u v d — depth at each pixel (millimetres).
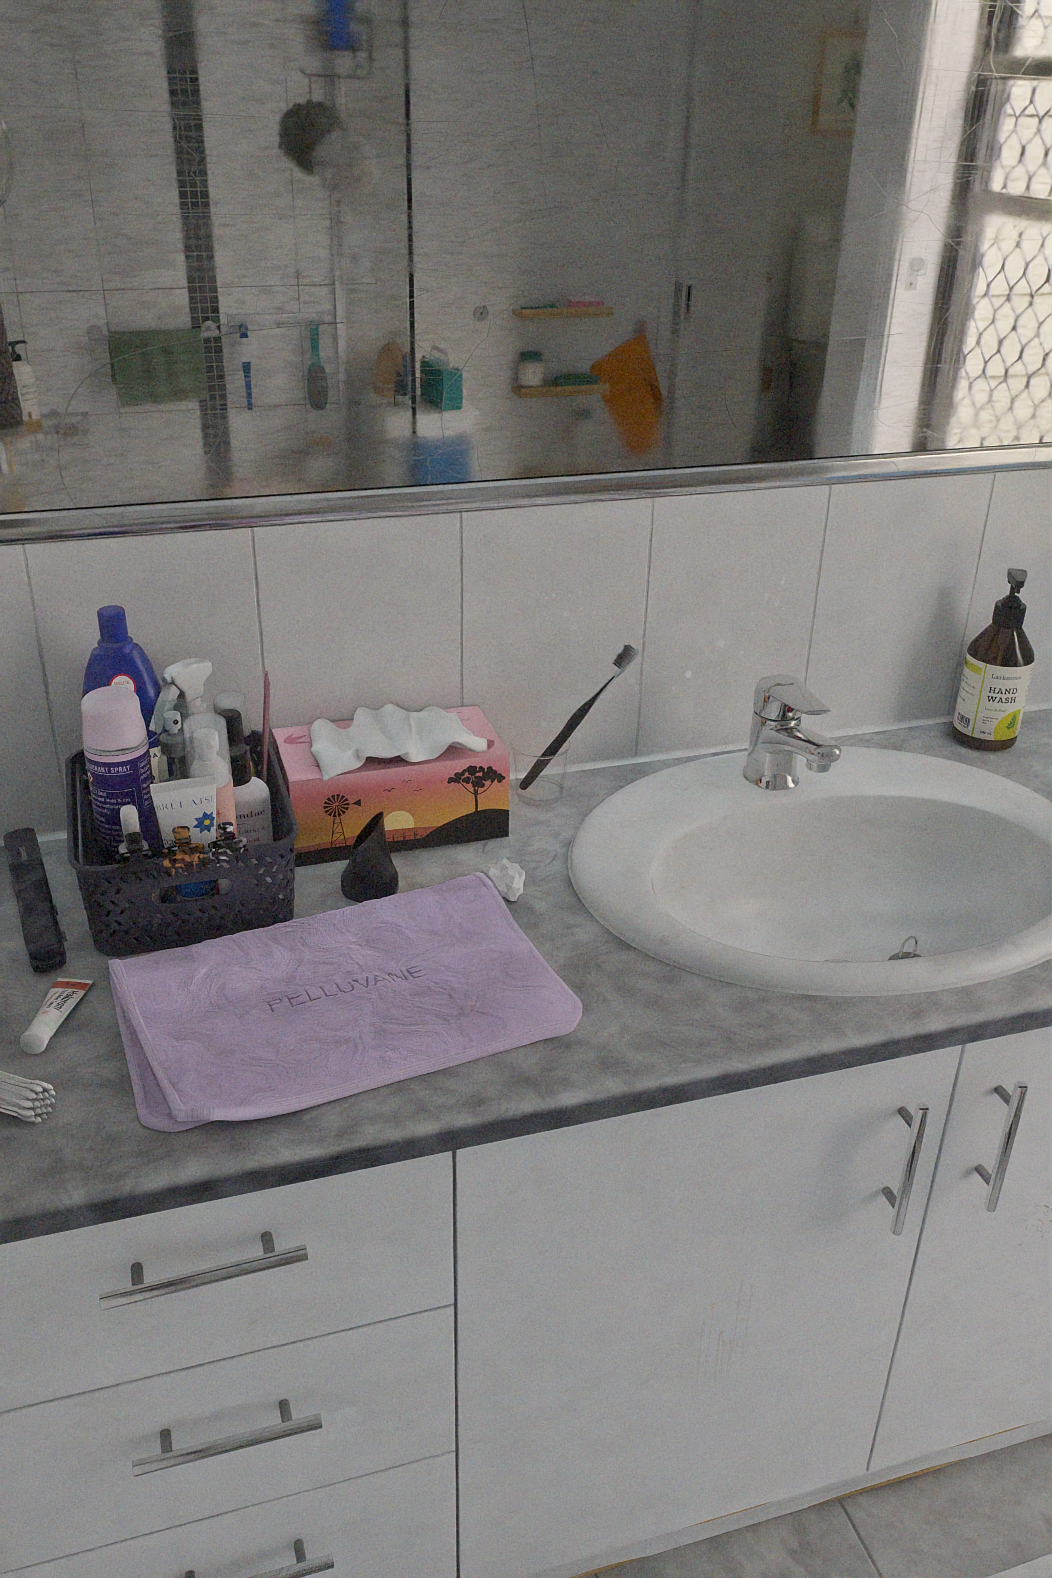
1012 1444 1609
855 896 1430
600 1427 1258
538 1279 1133
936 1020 1101
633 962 1159
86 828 1192
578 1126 1061
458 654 1365
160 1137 962
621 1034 1073
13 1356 995
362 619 1316
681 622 1427
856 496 1419
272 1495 1161
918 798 1408
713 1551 1488
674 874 1332
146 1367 1042
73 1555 1121
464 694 1389
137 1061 1022
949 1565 1480
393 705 1330
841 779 1429
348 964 1123
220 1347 1056
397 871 1281
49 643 1233
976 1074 1181
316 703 1343
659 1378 1250
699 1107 1093
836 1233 1227
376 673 1347
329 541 1268
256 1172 950
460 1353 1147
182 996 1075
